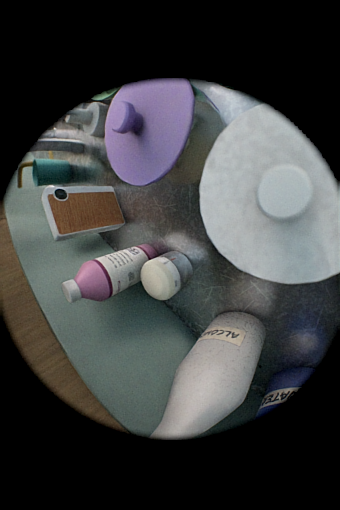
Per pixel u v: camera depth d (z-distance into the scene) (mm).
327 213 67
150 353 232
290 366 191
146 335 251
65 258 297
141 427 156
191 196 210
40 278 246
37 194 410
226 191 96
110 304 266
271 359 207
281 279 91
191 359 161
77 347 199
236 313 212
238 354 151
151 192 249
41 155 527
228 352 153
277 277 92
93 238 370
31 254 270
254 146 78
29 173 480
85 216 251
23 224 311
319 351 161
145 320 270
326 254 73
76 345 200
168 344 253
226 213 100
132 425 155
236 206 95
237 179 89
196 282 249
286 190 61
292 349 184
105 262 213
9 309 234
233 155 86
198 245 226
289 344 185
